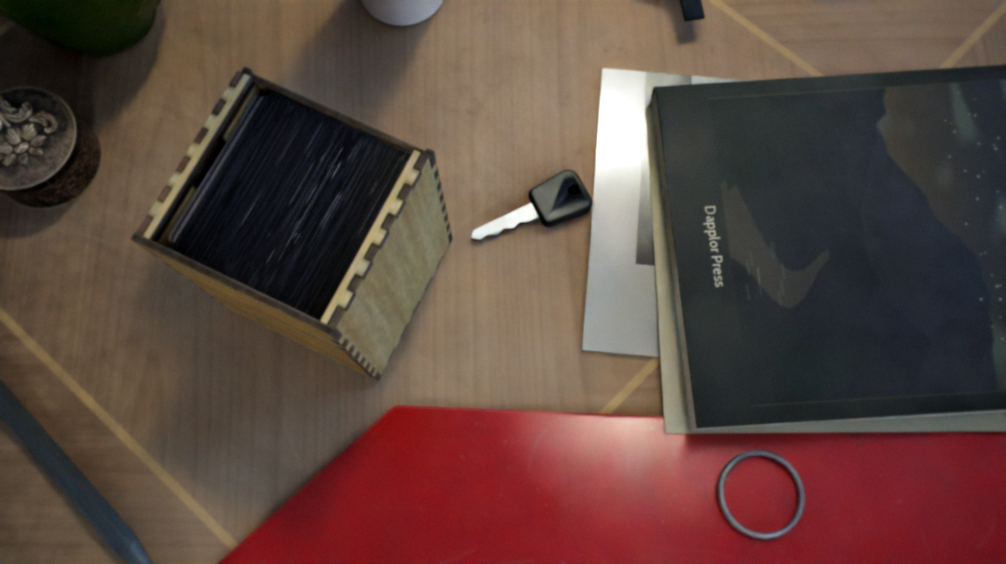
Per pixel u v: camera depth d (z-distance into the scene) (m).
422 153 0.296
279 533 0.351
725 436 0.360
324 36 0.416
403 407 0.364
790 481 0.355
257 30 0.417
